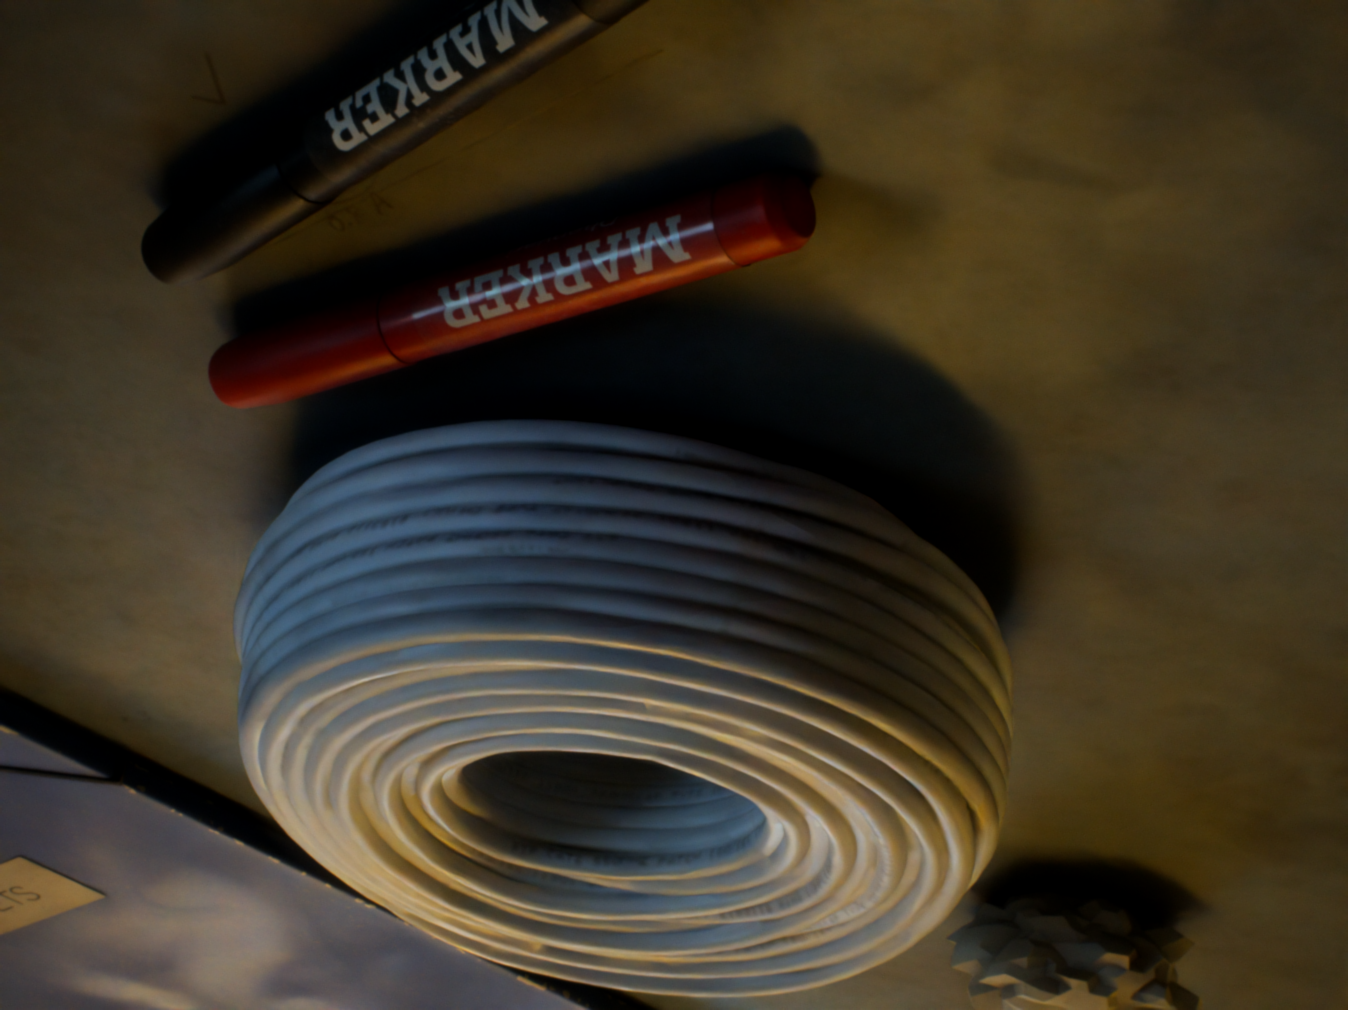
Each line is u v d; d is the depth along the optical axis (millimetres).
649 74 483
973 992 743
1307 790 676
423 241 533
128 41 493
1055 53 465
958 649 581
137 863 785
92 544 650
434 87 472
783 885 628
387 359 541
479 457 565
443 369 569
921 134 487
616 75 485
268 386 555
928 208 505
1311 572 592
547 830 643
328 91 498
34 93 509
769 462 568
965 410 557
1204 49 460
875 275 524
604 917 650
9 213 542
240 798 759
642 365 559
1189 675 636
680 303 539
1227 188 489
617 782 657
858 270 523
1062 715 659
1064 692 650
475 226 527
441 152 509
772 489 563
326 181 496
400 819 619
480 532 560
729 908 639
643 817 649
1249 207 492
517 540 555
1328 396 537
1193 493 572
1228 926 748
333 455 603
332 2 478
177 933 826
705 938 654
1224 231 499
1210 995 788
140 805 751
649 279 509
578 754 659
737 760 572
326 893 786
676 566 552
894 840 594
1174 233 501
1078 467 570
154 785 748
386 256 538
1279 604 605
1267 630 614
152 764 748
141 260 550
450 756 592
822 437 572
